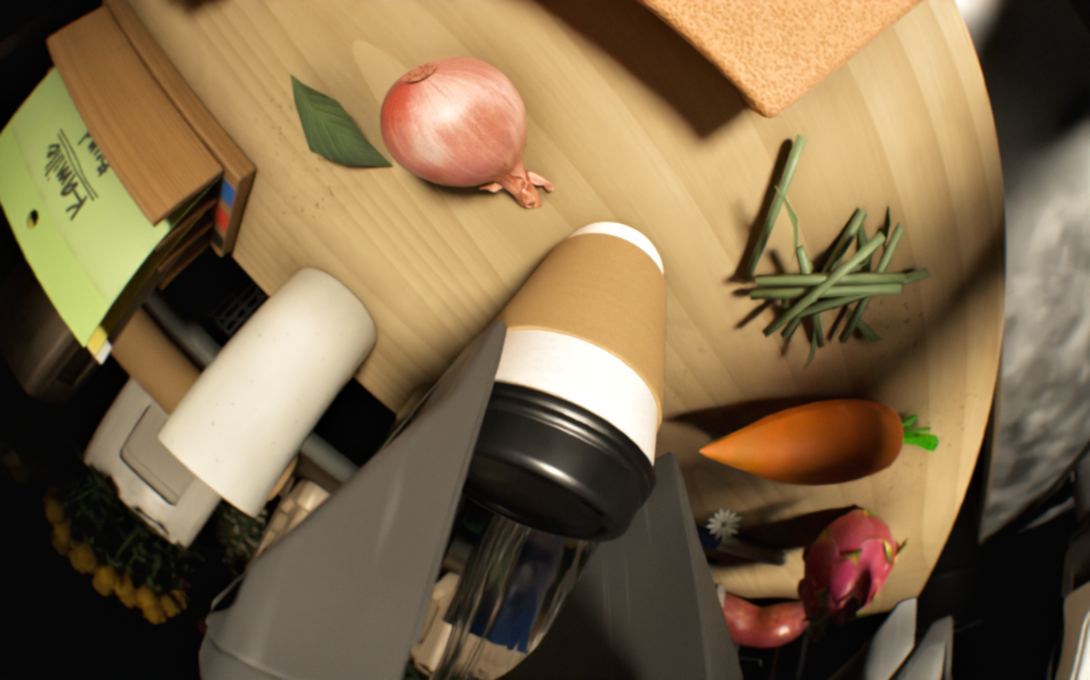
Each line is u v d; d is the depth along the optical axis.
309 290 0.240
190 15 0.126
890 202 0.103
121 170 0.135
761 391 0.192
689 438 0.242
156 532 0.401
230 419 0.181
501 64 0.124
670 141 0.126
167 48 0.146
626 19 0.100
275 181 0.207
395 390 0.344
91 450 0.367
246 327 0.217
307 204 0.212
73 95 0.099
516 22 0.111
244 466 0.181
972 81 0.058
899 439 0.141
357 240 0.219
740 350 0.179
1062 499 0.151
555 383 0.091
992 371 0.117
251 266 0.292
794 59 0.067
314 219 0.219
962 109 0.067
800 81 0.070
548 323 0.105
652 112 0.120
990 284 0.096
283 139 0.180
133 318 0.341
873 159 0.097
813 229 0.125
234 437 0.180
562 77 0.122
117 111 0.129
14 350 0.255
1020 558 0.942
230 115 0.177
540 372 0.093
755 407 0.202
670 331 0.187
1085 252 0.069
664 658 0.077
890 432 0.141
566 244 0.144
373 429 1.070
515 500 0.112
